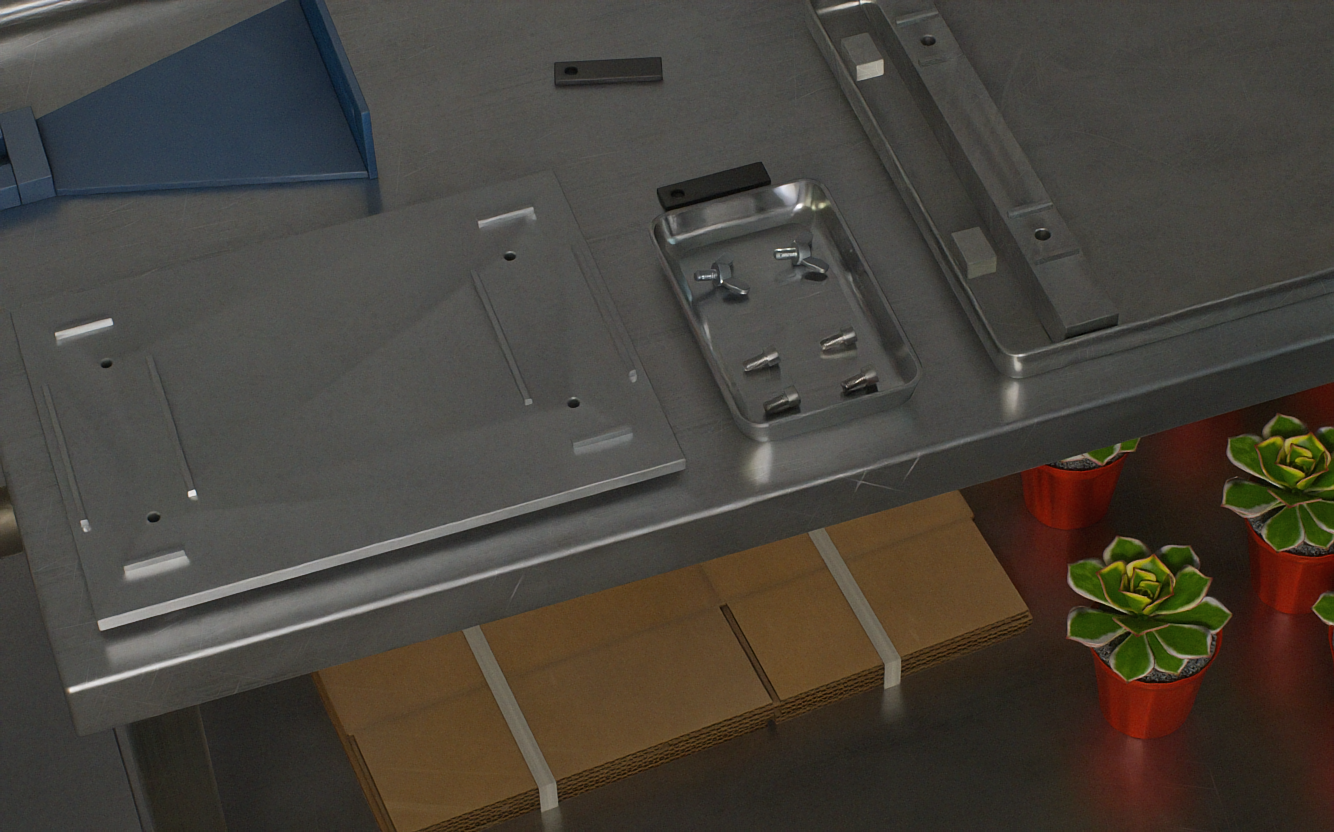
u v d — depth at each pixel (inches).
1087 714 89.14
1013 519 93.65
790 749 88.74
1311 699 89.18
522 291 69.26
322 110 73.58
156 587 64.43
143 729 66.75
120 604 64.18
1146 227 70.49
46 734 102.10
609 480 65.84
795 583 91.09
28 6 75.51
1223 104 72.88
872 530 92.21
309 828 87.57
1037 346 68.36
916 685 89.98
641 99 73.73
